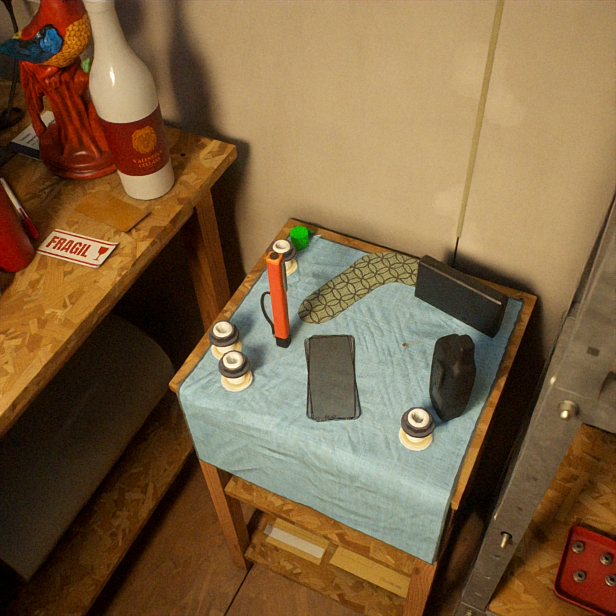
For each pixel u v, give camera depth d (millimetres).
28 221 968
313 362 1010
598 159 878
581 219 955
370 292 1090
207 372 1005
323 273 1118
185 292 1564
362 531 1051
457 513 1532
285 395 977
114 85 858
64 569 1396
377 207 1109
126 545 1423
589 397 597
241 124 1109
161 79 1115
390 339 1033
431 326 1046
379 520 996
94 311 882
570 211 953
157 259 1515
